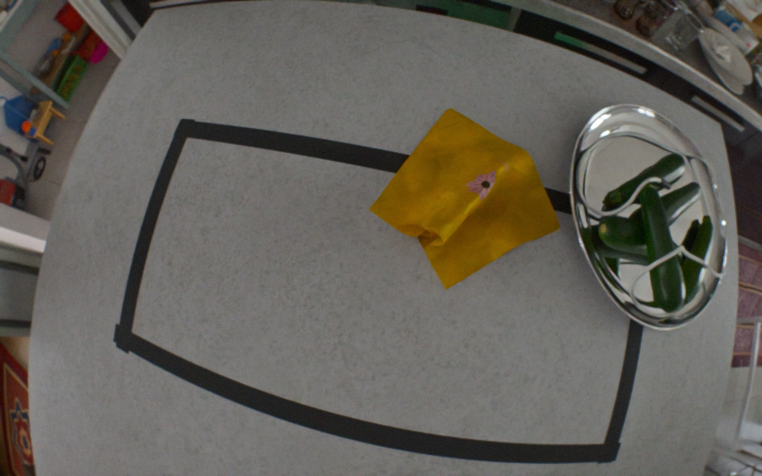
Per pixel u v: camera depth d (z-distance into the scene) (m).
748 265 1.285
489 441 0.380
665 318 0.403
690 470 0.336
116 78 0.534
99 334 0.408
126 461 0.355
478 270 0.437
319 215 0.455
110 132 0.499
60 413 0.363
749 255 1.300
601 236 0.419
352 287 0.432
